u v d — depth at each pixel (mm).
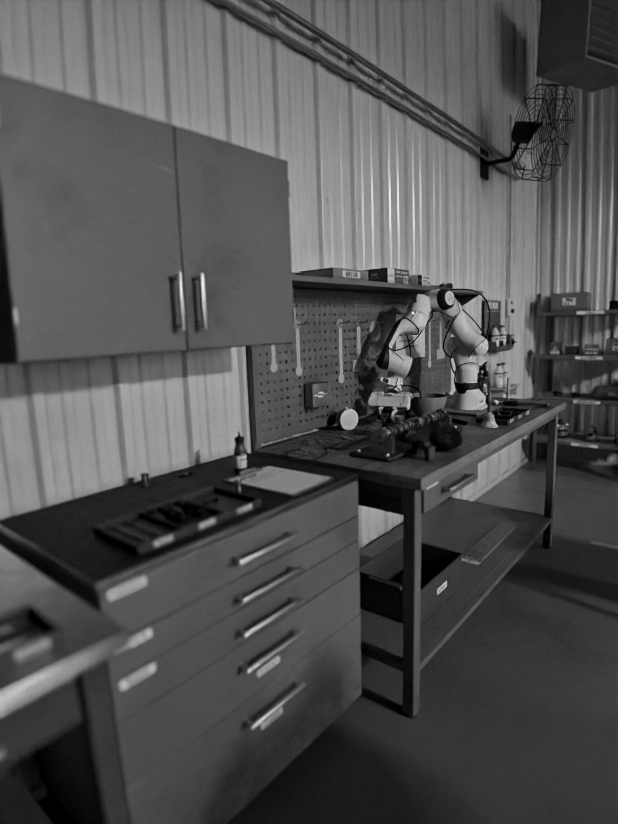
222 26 1792
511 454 4566
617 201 4351
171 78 1637
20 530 1258
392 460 1788
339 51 2311
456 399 2730
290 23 2053
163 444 1754
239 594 1287
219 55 1801
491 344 3823
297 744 1523
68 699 780
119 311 1246
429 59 2933
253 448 2042
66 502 1464
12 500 1377
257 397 2013
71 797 1303
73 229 1142
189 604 1168
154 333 1328
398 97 2726
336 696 1668
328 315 2320
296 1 2079
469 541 2754
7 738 710
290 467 1761
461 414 2616
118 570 1032
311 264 2273
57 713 767
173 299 1364
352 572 1685
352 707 1839
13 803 1244
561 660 2038
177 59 1670
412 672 1733
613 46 3368
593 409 4729
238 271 1533
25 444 1401
